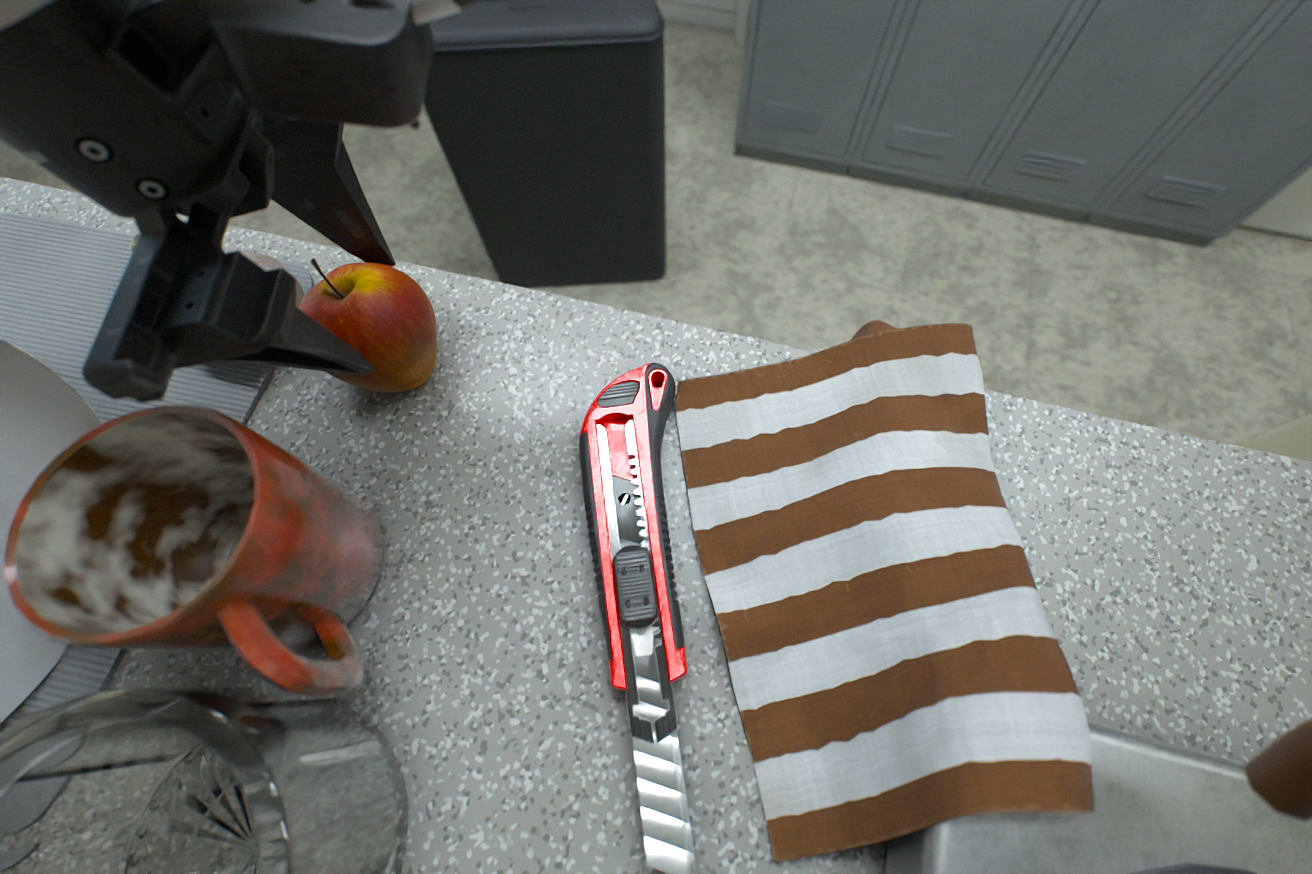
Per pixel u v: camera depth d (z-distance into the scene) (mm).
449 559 279
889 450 275
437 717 253
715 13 1749
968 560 247
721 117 1650
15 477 222
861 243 1480
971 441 287
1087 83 1187
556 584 274
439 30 864
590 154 1070
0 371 209
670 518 286
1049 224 1504
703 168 1577
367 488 292
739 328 1385
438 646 264
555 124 1006
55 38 144
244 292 185
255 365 315
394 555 280
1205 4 1020
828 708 247
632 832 237
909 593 248
